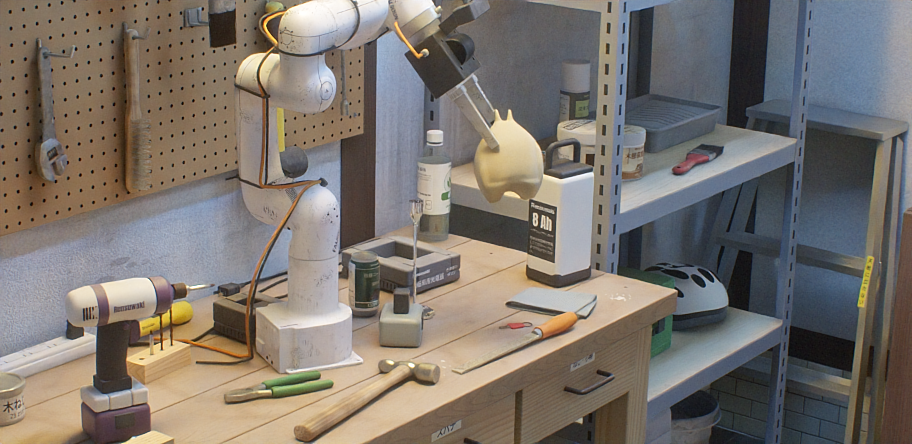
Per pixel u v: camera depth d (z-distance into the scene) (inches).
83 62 110.68
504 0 146.51
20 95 107.18
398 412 105.61
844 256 170.31
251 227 127.32
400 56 137.10
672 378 146.97
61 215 111.62
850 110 172.41
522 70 150.46
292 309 112.13
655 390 144.43
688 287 157.08
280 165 113.74
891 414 157.93
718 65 177.44
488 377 111.13
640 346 128.08
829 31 172.00
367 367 112.35
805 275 179.30
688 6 170.53
